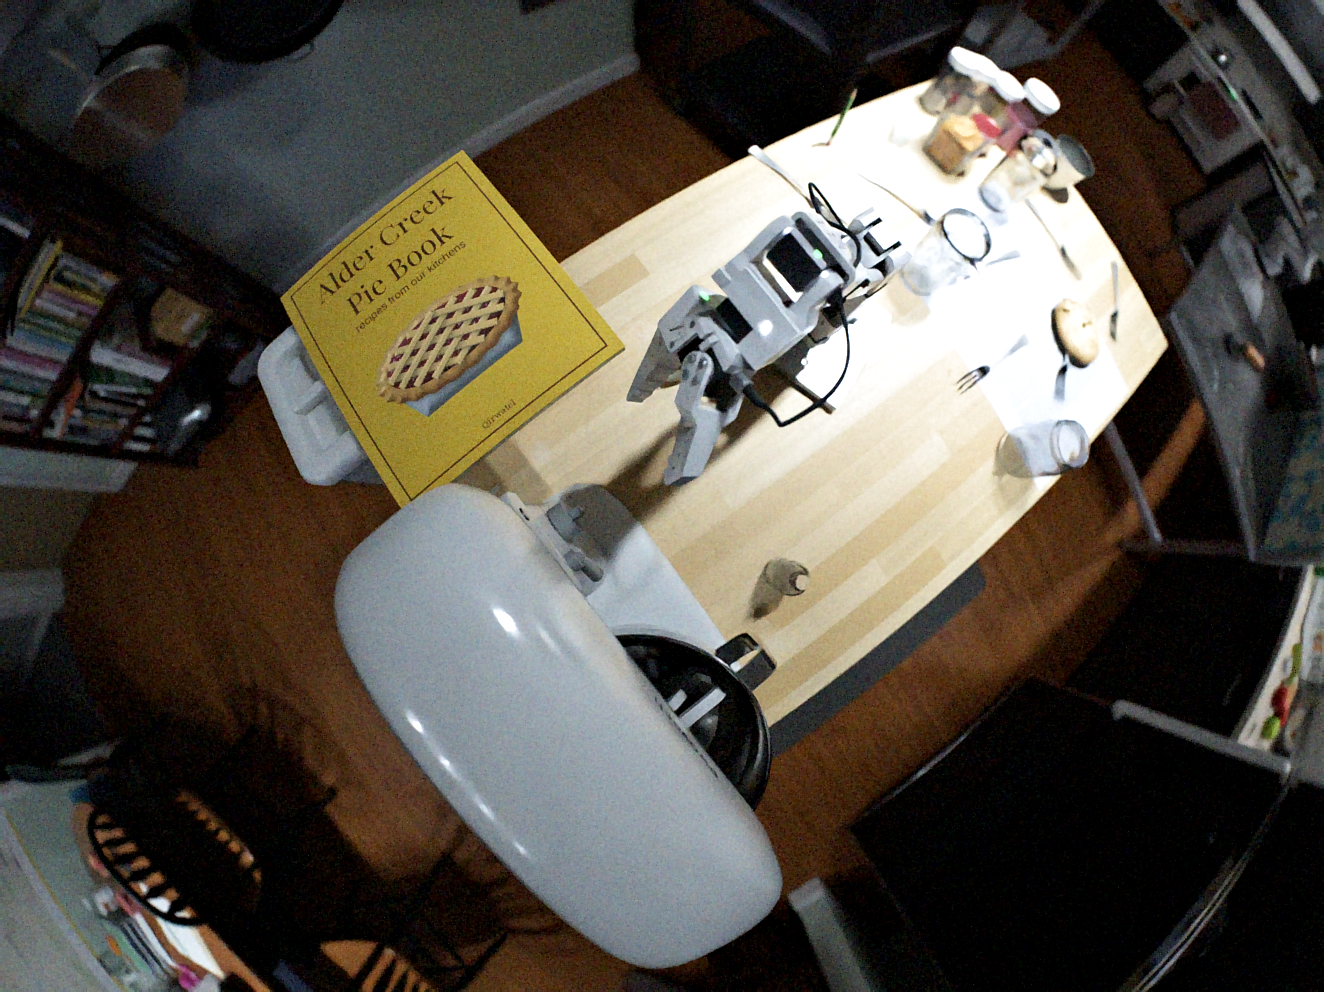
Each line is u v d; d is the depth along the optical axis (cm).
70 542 146.1
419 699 22.6
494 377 35.9
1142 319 63.4
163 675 147.6
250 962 77.7
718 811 25.5
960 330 62.4
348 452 36.4
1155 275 160.2
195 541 149.9
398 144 130.3
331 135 109.8
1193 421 158.2
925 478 61.6
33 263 42.9
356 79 98.0
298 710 148.8
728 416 32.7
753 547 61.0
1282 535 77.5
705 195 62.4
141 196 74.7
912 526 61.4
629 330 61.6
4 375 49.6
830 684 150.3
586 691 24.0
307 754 148.3
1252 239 90.1
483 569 24.1
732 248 62.2
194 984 66.0
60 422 80.0
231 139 85.4
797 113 138.4
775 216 62.5
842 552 61.2
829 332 50.4
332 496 151.5
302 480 151.5
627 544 57.2
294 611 150.0
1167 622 122.0
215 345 132.2
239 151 90.8
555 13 115.2
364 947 102.2
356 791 148.2
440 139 139.8
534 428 61.1
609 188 156.2
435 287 36.0
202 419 132.2
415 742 22.9
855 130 63.3
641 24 153.3
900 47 90.0
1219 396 86.3
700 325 30.0
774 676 60.6
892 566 61.2
